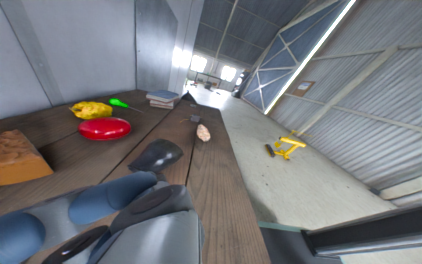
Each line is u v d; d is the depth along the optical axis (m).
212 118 0.688
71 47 0.412
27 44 0.312
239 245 0.185
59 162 0.221
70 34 0.397
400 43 1.729
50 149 0.239
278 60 4.498
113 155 0.269
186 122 0.538
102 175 0.222
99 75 0.556
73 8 0.382
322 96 2.585
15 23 0.283
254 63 7.022
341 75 2.355
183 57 2.037
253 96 5.556
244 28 5.317
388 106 1.654
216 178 0.293
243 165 1.235
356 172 1.734
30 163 0.169
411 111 1.466
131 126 0.390
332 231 0.465
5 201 0.157
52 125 0.298
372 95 1.843
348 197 1.247
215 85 7.715
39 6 0.312
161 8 0.864
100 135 0.287
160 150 0.236
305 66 3.213
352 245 0.405
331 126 2.235
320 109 2.435
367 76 1.956
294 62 3.581
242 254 0.176
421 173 1.276
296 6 4.192
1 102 0.304
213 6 4.659
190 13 1.605
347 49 2.400
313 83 2.852
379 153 1.587
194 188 0.251
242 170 1.159
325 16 3.034
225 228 0.200
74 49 0.422
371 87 1.877
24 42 0.306
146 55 0.875
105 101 0.500
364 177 1.655
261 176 1.158
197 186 0.258
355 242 0.400
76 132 0.303
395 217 0.351
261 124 2.918
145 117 0.472
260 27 5.173
